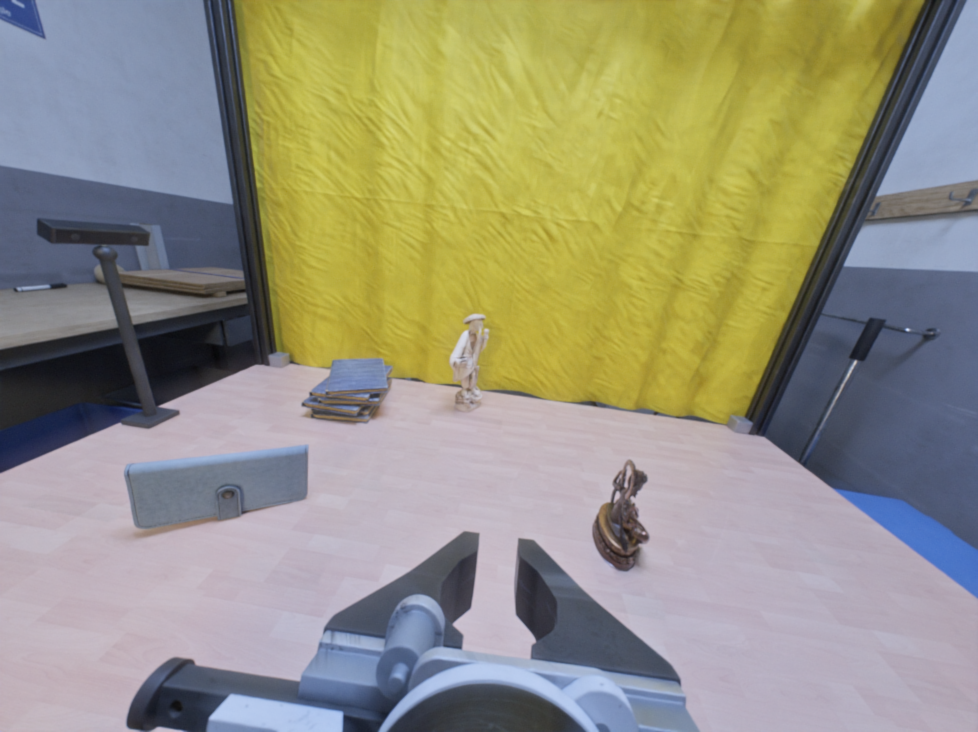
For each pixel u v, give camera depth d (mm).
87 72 1193
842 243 695
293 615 342
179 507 410
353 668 82
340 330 947
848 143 673
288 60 721
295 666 302
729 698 315
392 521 469
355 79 735
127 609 330
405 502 505
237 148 744
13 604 324
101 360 1348
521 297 863
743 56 653
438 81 708
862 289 1098
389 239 825
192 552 393
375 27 689
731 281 792
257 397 759
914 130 1009
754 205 733
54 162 1140
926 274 932
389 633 87
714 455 737
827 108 666
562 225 787
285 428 655
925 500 869
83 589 343
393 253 837
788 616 399
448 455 630
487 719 55
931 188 935
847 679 342
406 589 112
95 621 318
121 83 1293
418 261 851
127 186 1357
